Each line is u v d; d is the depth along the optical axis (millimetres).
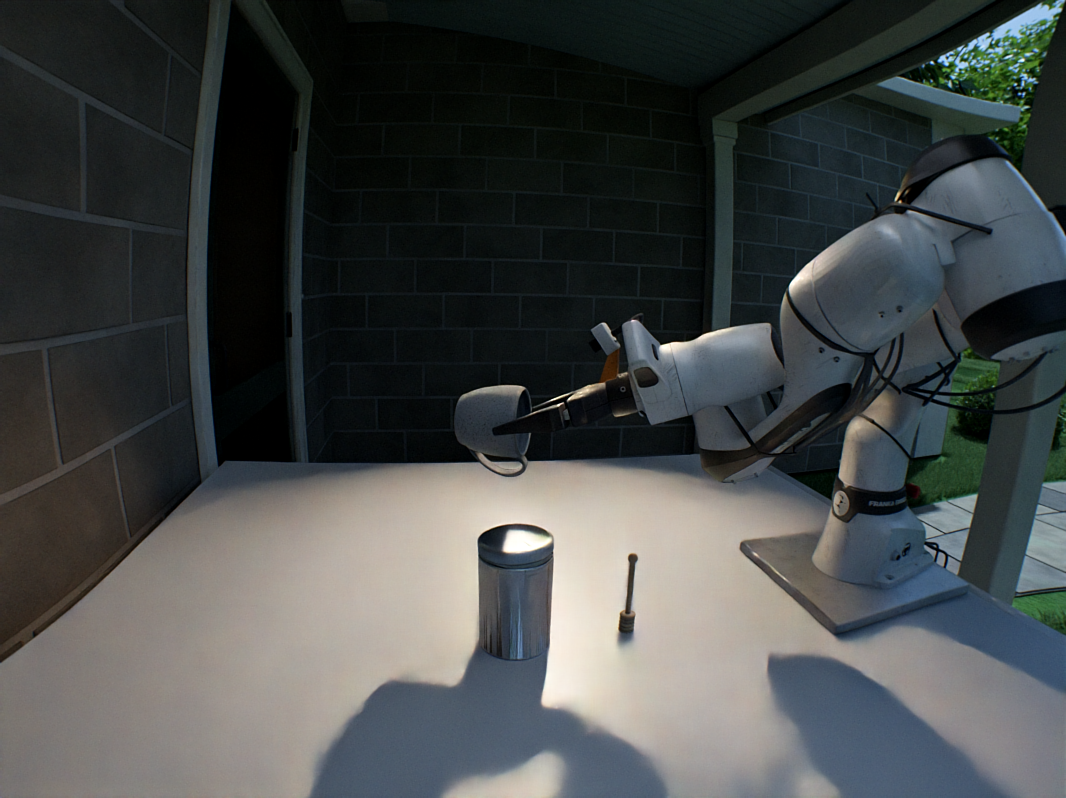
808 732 441
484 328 3140
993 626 570
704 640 629
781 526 959
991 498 1254
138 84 784
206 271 1192
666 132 3114
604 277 3200
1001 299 352
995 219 358
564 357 3238
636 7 2235
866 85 2218
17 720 415
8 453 540
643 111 3073
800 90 2262
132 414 866
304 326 2370
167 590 649
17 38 557
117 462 801
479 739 464
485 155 2979
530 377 3227
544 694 538
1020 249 344
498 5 2450
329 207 2815
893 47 1625
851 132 3312
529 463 1333
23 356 565
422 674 562
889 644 562
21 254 558
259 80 1482
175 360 1067
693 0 2043
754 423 666
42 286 596
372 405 3105
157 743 395
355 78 2782
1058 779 390
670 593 749
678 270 3264
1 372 532
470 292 3093
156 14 810
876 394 610
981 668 500
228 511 948
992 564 1233
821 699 487
